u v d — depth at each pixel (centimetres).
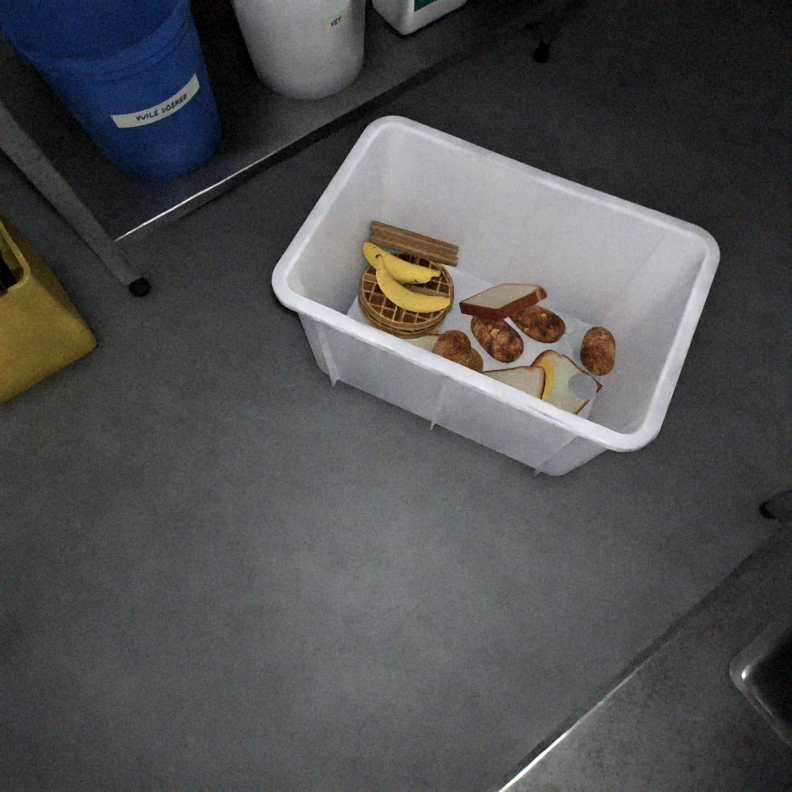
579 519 100.0
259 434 105.2
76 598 95.8
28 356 100.2
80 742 88.8
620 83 133.4
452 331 98.4
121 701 90.7
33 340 97.6
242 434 105.2
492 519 100.0
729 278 116.0
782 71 134.6
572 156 126.4
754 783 69.6
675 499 101.1
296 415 106.4
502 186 89.1
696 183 123.8
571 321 111.9
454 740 88.8
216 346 111.2
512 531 99.3
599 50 136.9
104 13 95.1
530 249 99.6
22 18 85.2
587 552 98.1
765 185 123.6
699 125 129.2
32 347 98.9
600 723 71.8
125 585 96.5
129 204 101.8
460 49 114.2
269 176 124.7
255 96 110.1
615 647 93.1
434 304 95.5
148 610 95.2
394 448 104.3
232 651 93.1
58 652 93.1
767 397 107.4
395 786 86.8
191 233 119.9
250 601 95.6
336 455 103.9
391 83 111.1
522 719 89.7
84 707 90.4
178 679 91.7
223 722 89.7
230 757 88.1
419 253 95.9
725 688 73.1
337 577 96.8
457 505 100.8
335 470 103.0
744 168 125.2
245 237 119.5
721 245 118.6
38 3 87.5
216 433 105.3
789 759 70.4
